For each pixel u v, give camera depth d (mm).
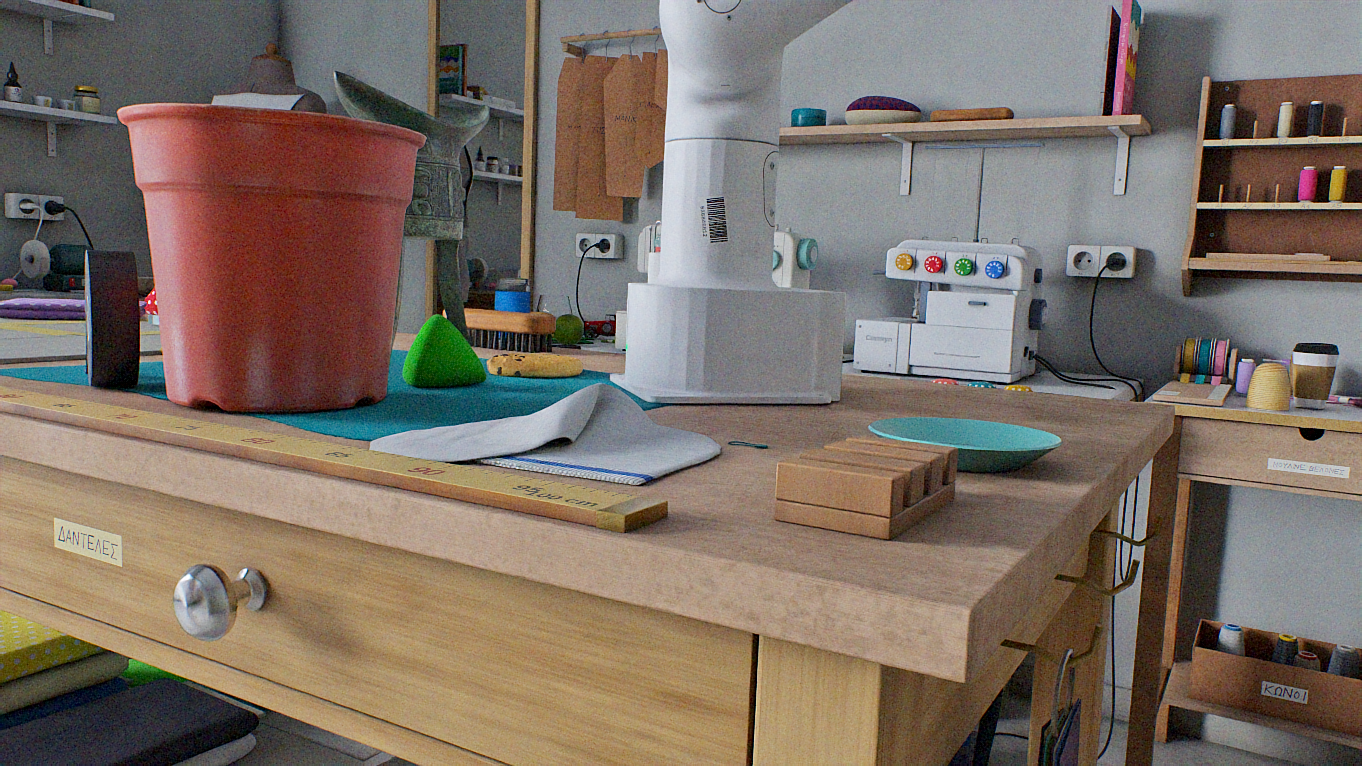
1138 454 596
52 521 557
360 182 561
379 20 3191
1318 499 2032
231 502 445
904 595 296
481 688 410
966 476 473
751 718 350
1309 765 2070
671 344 686
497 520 370
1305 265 1907
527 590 394
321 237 555
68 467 506
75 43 2868
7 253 2766
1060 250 2236
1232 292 2078
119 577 530
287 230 545
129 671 1143
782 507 373
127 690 988
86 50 2895
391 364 837
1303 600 2058
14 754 860
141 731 906
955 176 2338
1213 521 2128
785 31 597
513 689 401
